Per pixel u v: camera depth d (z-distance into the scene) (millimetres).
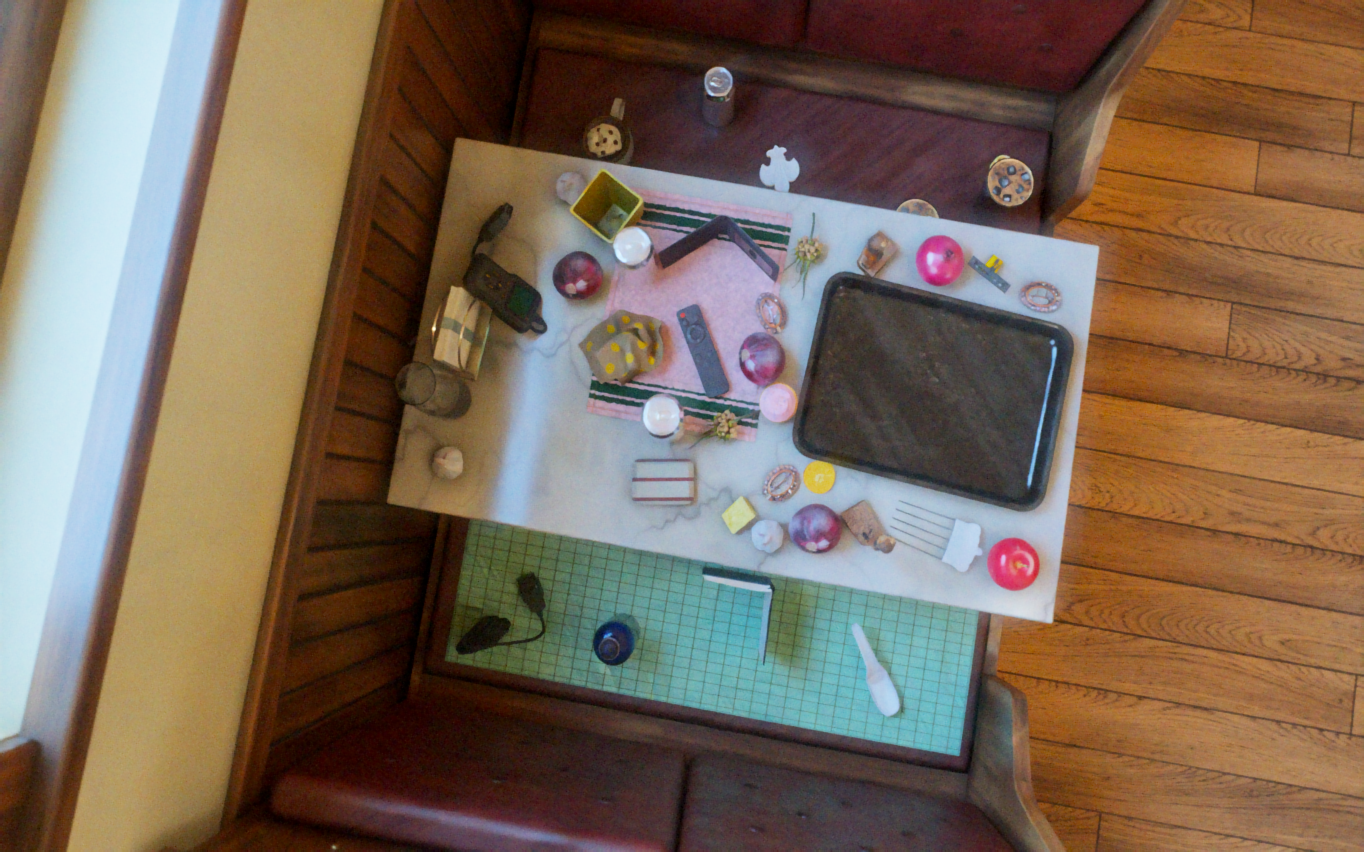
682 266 1527
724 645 1742
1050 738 2178
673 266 1527
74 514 803
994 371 1503
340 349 1246
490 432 1508
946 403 1499
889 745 1721
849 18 1607
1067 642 2198
